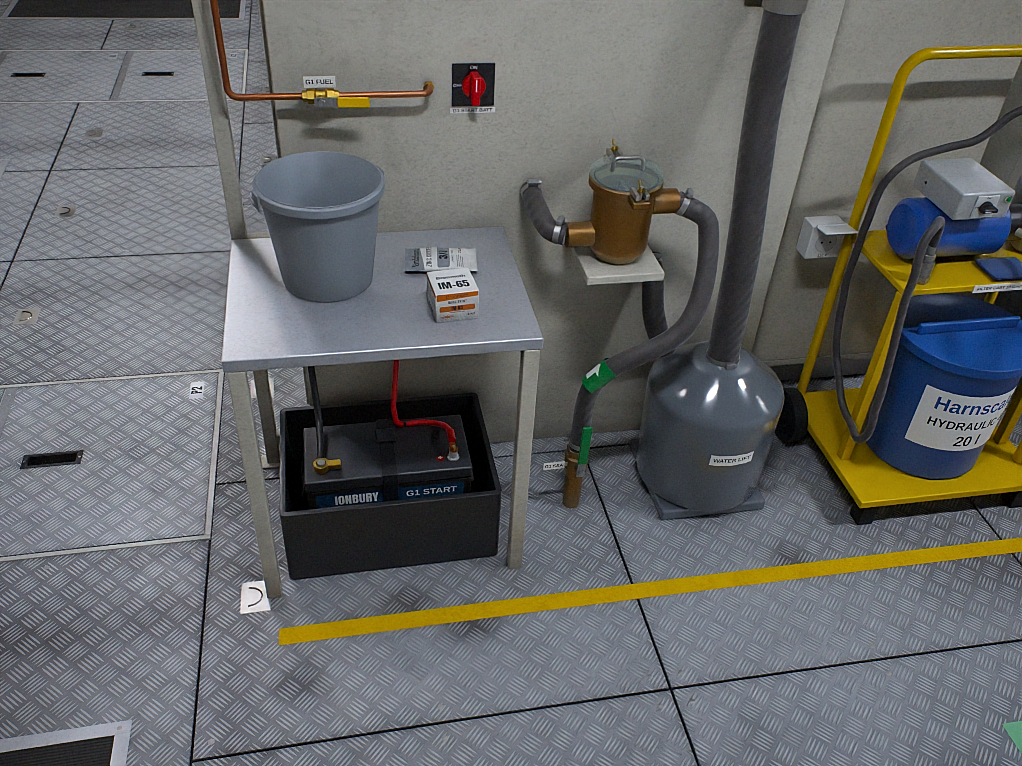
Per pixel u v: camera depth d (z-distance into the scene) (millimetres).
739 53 1823
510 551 1995
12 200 3189
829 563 2094
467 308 1664
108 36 4470
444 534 1979
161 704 1740
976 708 1825
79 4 4800
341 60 1683
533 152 1868
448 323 1669
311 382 2032
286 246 1624
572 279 2081
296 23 1629
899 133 2091
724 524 2172
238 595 1942
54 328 2634
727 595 2008
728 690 1824
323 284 1668
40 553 2004
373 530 1929
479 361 2176
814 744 1744
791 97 1904
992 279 1984
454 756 1687
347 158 1718
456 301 1648
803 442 2416
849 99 2013
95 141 3580
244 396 1601
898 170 1970
